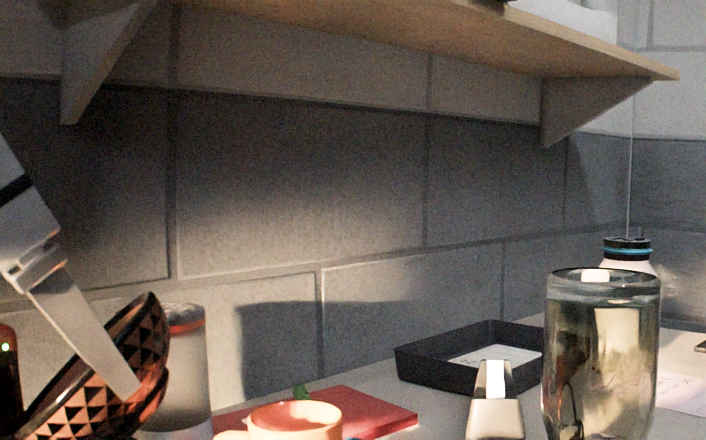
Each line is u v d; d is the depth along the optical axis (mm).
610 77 1310
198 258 761
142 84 676
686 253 1742
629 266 1819
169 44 699
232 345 812
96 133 634
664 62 1729
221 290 793
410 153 1075
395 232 1062
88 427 392
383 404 818
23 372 579
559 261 1519
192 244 752
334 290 959
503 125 1292
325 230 936
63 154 604
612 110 1678
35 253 336
